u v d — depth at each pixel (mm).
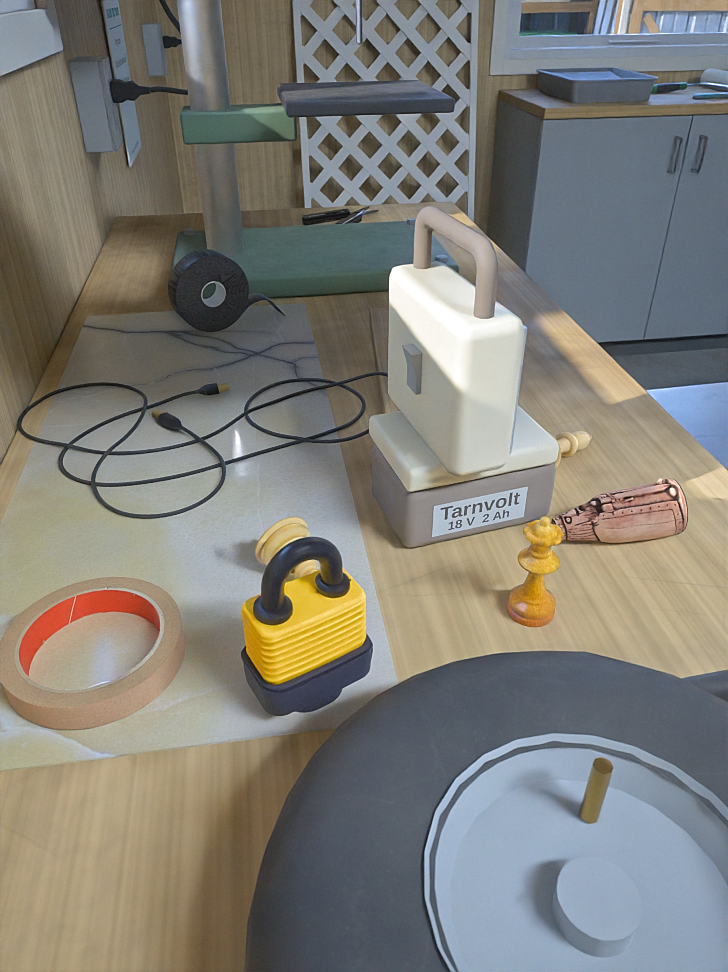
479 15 2425
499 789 291
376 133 2489
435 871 258
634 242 2464
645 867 270
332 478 580
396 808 266
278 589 350
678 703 303
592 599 467
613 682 313
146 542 515
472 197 2610
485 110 2589
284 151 2566
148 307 892
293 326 835
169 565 494
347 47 2378
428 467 469
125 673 394
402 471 474
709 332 2701
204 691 406
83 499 558
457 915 255
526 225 2413
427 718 298
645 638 439
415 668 421
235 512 543
